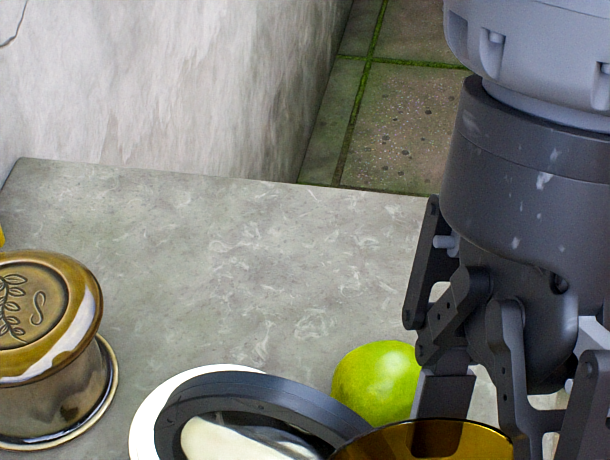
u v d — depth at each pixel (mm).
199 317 871
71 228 944
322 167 2277
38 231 944
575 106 350
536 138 362
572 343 378
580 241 370
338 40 2538
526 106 368
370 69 2489
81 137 1162
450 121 2355
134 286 896
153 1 1327
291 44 2077
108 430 802
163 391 747
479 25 355
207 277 899
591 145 358
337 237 922
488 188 376
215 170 1672
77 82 1135
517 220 372
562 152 360
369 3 2659
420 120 2362
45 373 741
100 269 911
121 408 815
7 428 788
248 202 955
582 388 360
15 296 779
